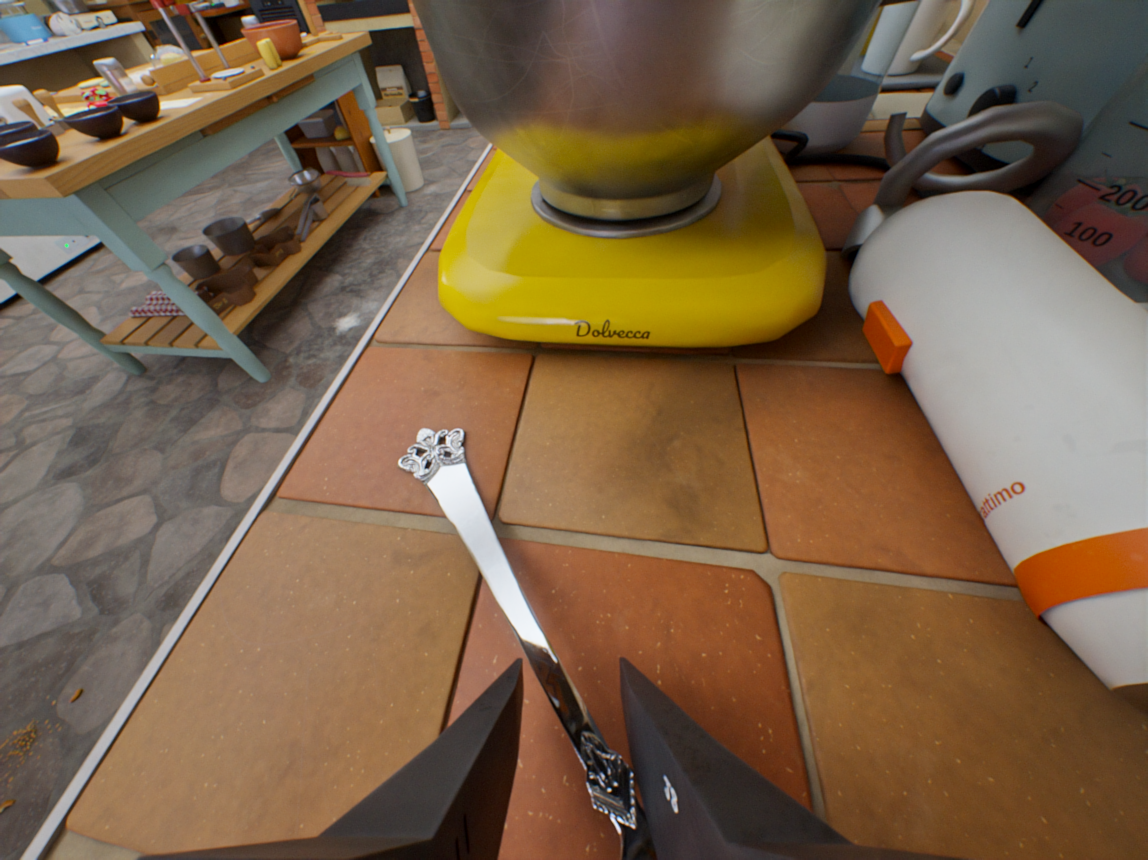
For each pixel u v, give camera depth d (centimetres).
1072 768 9.5
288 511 16.0
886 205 21.6
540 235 20.2
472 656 12.1
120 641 100.9
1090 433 9.6
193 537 117.5
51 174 89.4
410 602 13.2
